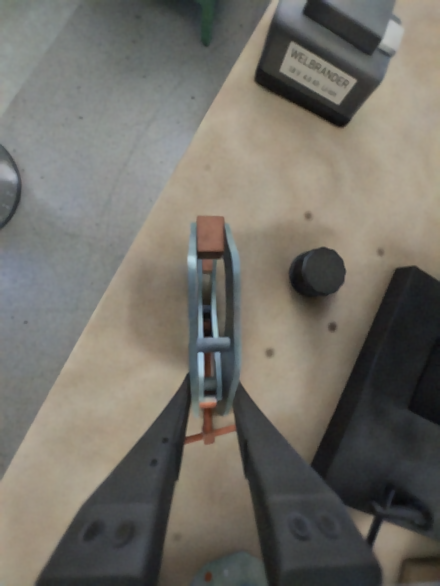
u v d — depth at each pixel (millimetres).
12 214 907
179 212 184
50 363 927
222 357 120
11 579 159
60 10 959
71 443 168
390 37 157
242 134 195
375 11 147
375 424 188
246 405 87
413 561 212
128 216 990
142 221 999
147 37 1018
